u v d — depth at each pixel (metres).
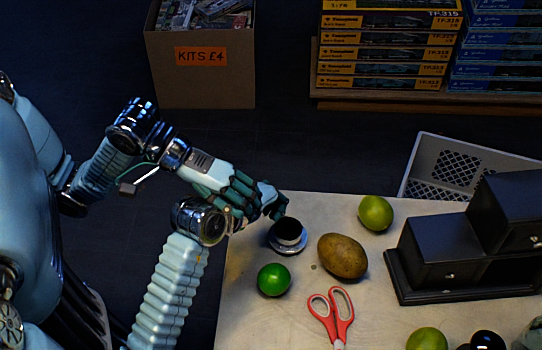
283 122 2.306
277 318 0.899
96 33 2.925
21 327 0.586
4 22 3.115
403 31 1.947
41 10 3.152
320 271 0.947
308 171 2.112
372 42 2.012
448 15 1.868
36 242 0.659
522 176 0.778
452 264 0.824
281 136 2.253
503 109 2.152
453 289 0.875
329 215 1.022
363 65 2.103
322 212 1.029
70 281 0.990
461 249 0.816
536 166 1.716
